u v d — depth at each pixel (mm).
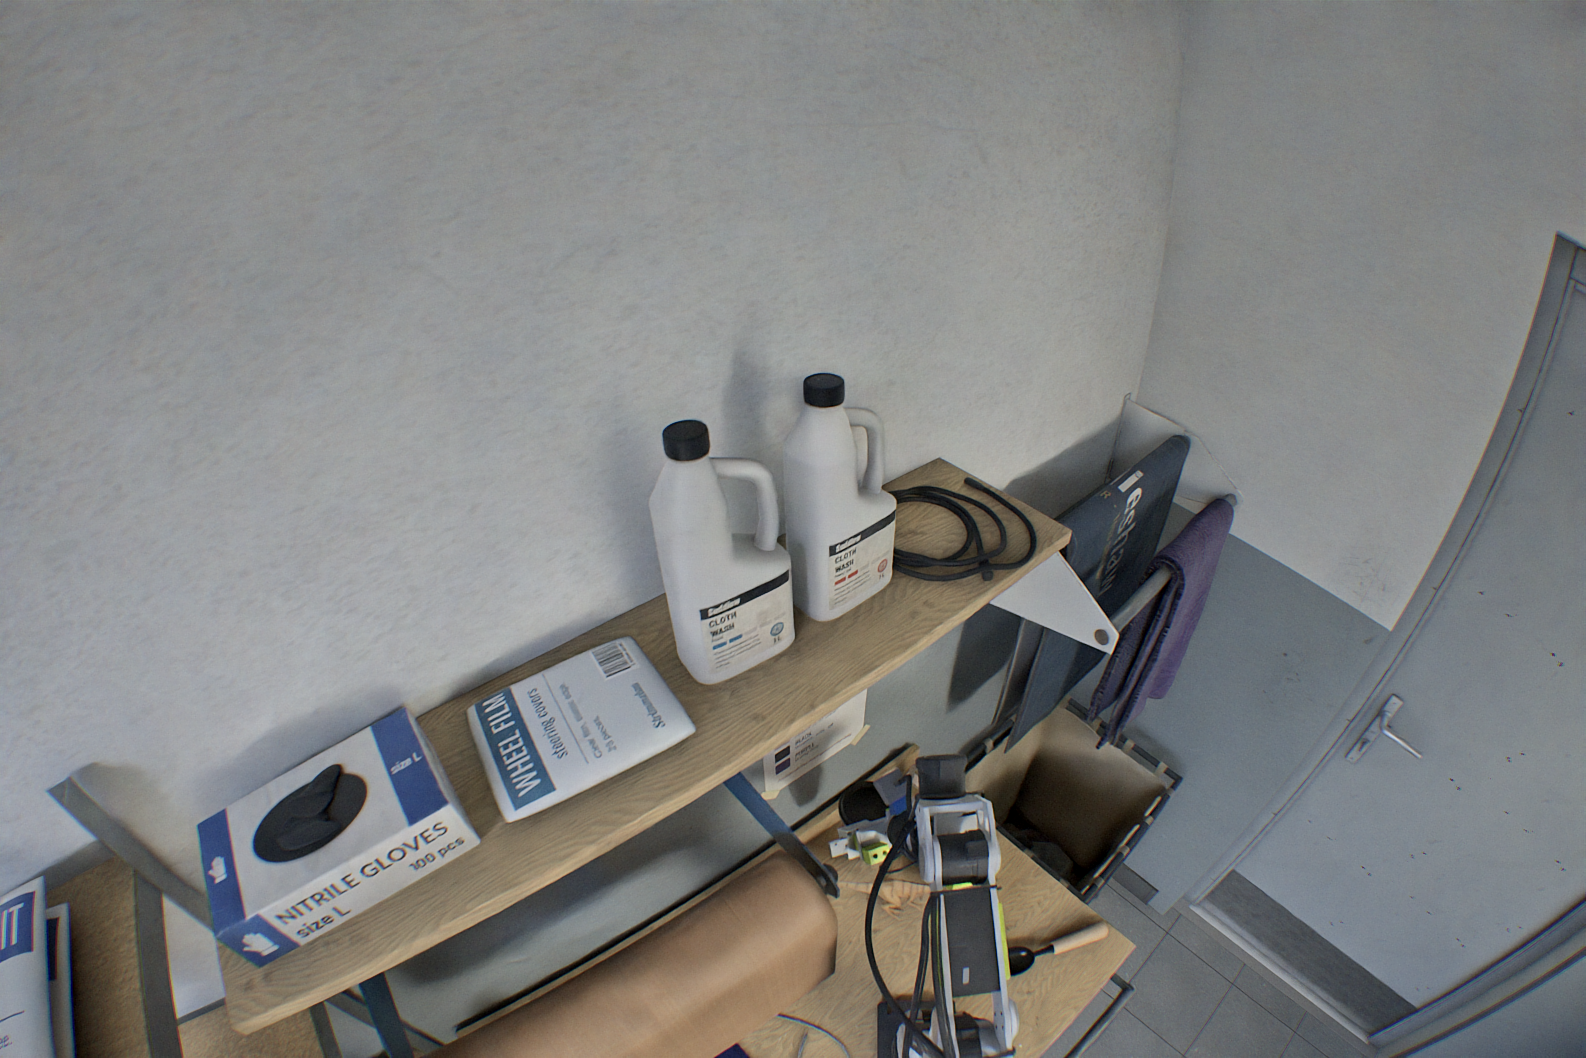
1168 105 870
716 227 533
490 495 522
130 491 313
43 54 139
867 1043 877
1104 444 1263
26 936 222
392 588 497
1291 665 1166
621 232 483
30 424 239
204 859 357
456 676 578
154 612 355
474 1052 450
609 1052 481
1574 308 515
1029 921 1026
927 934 632
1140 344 1175
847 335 691
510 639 602
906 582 700
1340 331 854
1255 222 899
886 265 675
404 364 425
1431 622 939
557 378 513
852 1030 897
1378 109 617
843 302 664
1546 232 469
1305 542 1059
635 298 522
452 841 442
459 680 583
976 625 1250
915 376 792
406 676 541
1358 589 986
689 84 447
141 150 225
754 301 597
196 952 468
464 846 453
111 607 327
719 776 531
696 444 472
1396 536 888
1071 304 944
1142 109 829
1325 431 949
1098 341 1054
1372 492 906
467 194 393
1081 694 1741
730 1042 640
